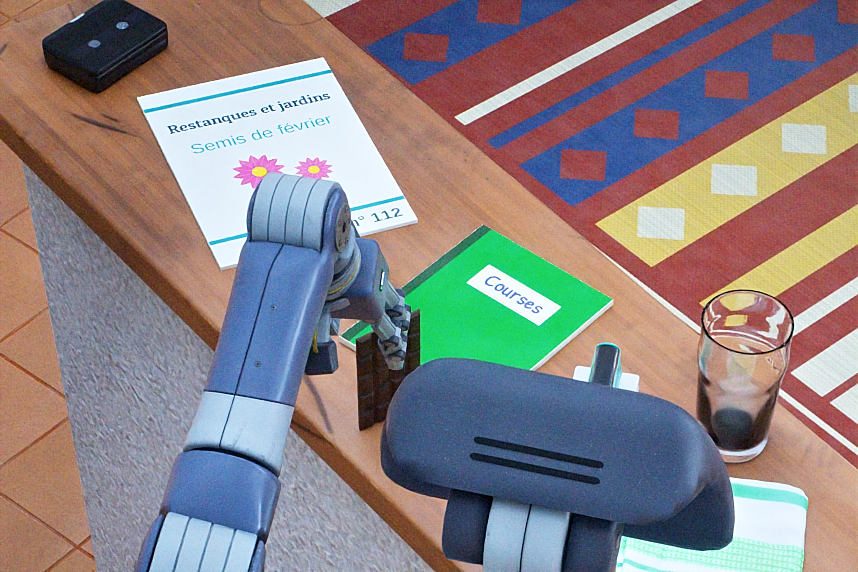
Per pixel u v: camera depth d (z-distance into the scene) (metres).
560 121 3.948
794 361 3.606
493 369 1.060
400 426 1.056
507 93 3.986
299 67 2.430
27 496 3.294
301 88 2.407
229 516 1.587
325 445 2.101
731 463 2.111
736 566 2.008
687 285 3.701
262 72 2.419
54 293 2.645
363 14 4.099
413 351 2.072
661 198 3.837
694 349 2.206
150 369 2.518
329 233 1.675
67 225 2.498
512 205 2.321
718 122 3.983
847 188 3.895
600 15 4.156
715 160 3.914
